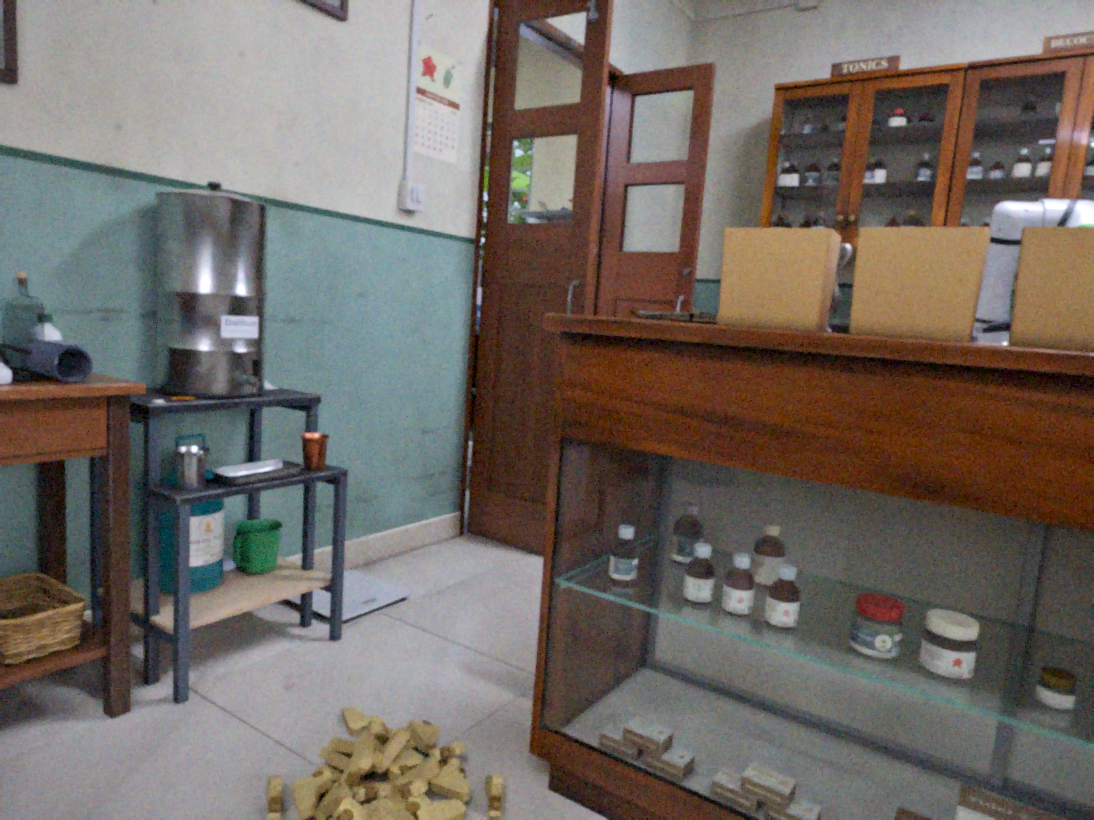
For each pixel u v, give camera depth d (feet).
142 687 5.595
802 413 3.567
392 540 8.850
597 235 12.127
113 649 5.092
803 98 11.688
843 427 3.465
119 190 5.823
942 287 3.269
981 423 3.148
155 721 5.173
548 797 4.660
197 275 5.665
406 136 8.183
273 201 6.954
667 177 11.252
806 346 3.438
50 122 5.374
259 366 6.122
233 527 7.069
